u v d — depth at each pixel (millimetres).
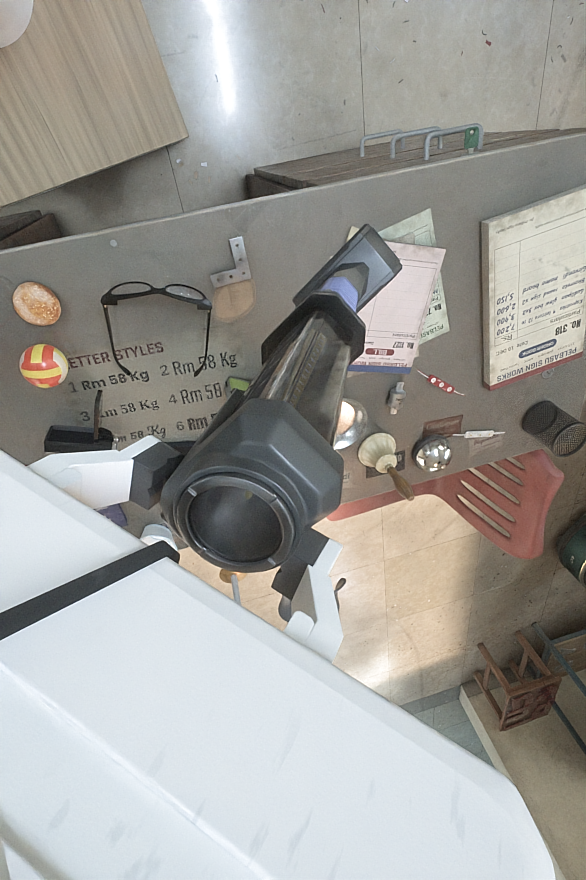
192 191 1349
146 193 1325
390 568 2556
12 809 66
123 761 73
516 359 857
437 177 674
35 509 108
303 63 1246
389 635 2934
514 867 76
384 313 752
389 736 88
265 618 2540
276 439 119
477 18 1281
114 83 628
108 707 79
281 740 82
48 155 654
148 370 731
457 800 82
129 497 156
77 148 657
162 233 631
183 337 716
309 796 76
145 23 603
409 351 802
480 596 2933
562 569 2985
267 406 126
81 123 643
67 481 129
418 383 868
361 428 864
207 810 71
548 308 812
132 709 79
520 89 1403
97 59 611
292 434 121
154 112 655
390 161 832
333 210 666
